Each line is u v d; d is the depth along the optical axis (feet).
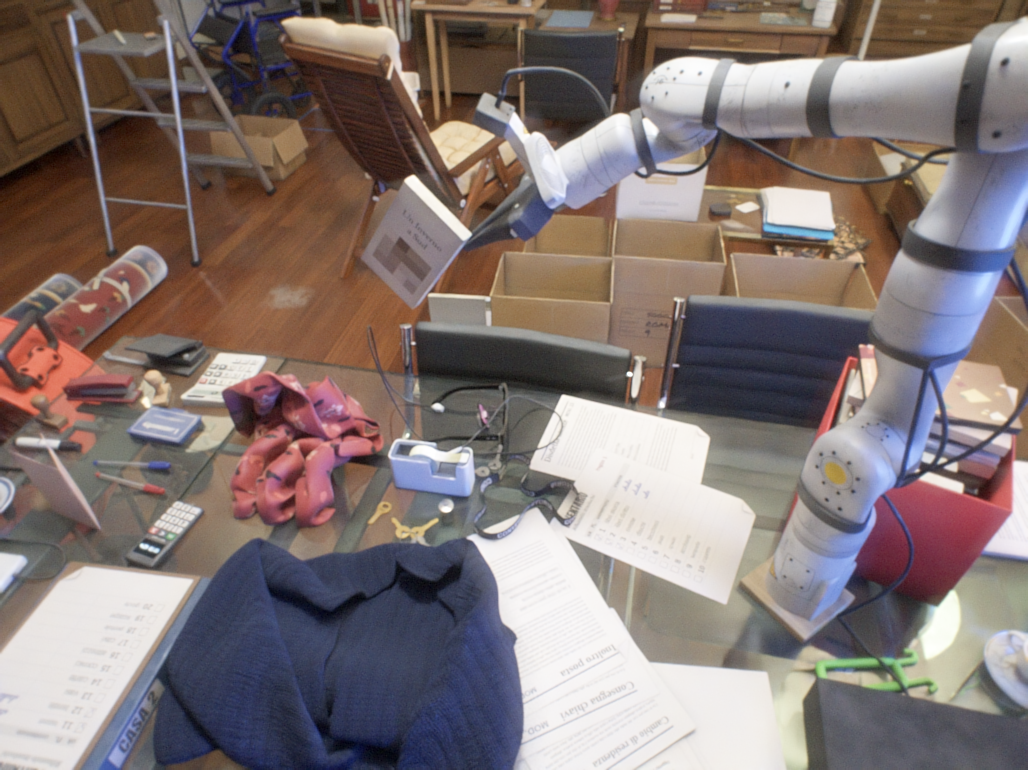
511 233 2.826
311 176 12.954
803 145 13.958
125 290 9.210
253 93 15.037
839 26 19.211
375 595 3.222
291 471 3.655
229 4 13.779
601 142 2.560
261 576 3.129
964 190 2.011
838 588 3.068
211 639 2.916
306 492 3.576
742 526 3.600
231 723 2.646
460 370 4.660
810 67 2.049
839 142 14.062
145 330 9.162
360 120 8.280
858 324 4.605
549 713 2.845
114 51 9.171
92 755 2.630
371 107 7.883
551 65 10.752
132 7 14.502
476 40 15.464
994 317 7.217
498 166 9.486
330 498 3.640
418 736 2.592
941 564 3.076
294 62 7.924
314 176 12.954
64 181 12.825
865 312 4.610
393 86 7.331
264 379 3.719
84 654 2.961
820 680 2.692
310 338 9.002
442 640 2.925
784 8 12.494
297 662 2.786
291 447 3.727
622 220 8.218
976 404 2.993
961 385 3.091
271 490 3.590
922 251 2.064
